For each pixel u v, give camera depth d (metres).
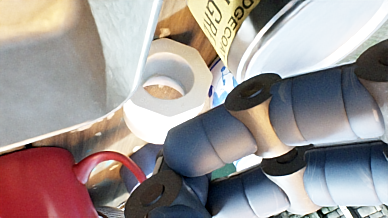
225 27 0.138
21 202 0.197
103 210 0.348
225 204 0.101
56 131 0.125
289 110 0.081
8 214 0.193
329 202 0.092
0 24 0.125
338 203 0.092
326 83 0.076
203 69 0.184
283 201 0.098
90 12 0.129
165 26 0.181
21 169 0.207
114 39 0.122
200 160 0.091
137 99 0.168
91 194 0.357
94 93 0.133
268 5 0.121
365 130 0.074
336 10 0.136
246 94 0.089
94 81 0.134
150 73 0.196
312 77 0.080
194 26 0.194
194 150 0.091
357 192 0.086
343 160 0.088
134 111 0.172
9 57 0.129
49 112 0.127
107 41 0.127
